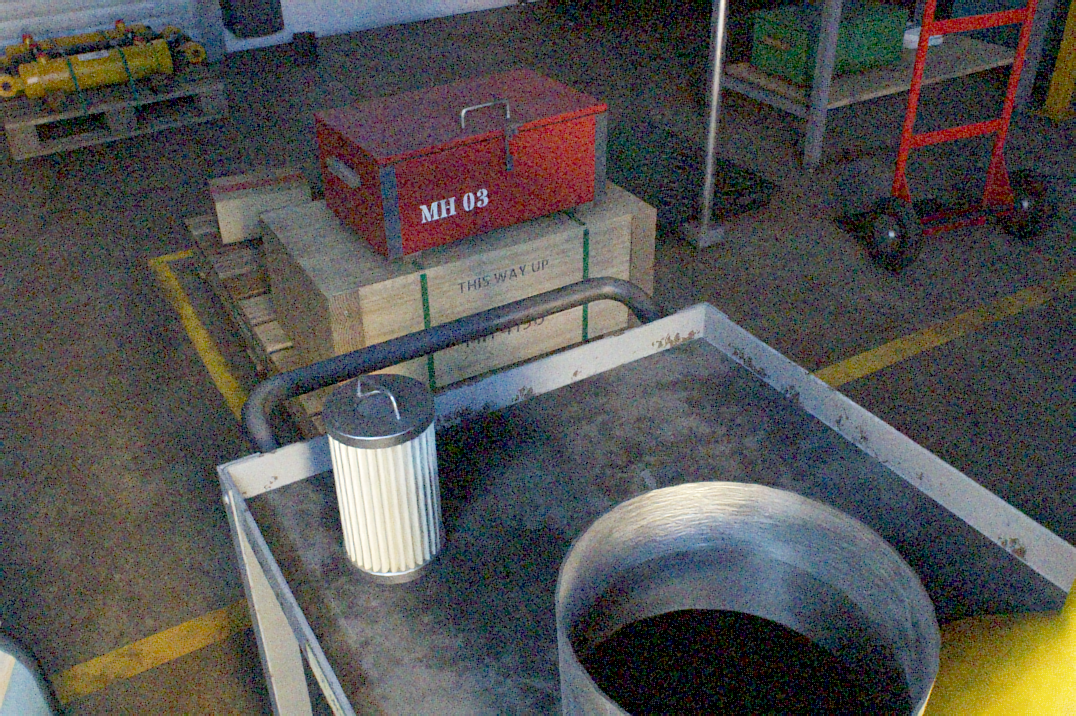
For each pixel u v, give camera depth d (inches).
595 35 191.04
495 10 209.29
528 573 26.15
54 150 145.50
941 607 24.80
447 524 27.83
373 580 25.97
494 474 29.61
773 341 97.15
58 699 37.00
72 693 63.84
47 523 77.63
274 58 183.63
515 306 34.85
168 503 79.25
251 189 105.84
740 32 190.15
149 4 174.24
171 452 84.81
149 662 65.79
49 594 71.25
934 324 99.03
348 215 78.59
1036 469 79.97
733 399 32.50
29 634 68.15
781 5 206.56
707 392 32.87
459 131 74.01
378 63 179.23
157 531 76.53
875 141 140.90
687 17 200.46
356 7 196.22
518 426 31.57
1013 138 140.49
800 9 139.09
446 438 31.15
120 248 118.30
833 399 30.80
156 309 105.69
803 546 17.64
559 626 14.90
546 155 77.49
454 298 76.63
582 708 14.64
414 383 25.36
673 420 31.63
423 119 76.43
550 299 35.35
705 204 111.86
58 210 128.13
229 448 85.07
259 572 30.77
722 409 32.05
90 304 106.99
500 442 30.90
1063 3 146.82
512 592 25.60
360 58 182.18
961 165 132.80
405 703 22.80
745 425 31.31
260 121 154.76
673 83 165.20
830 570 17.43
